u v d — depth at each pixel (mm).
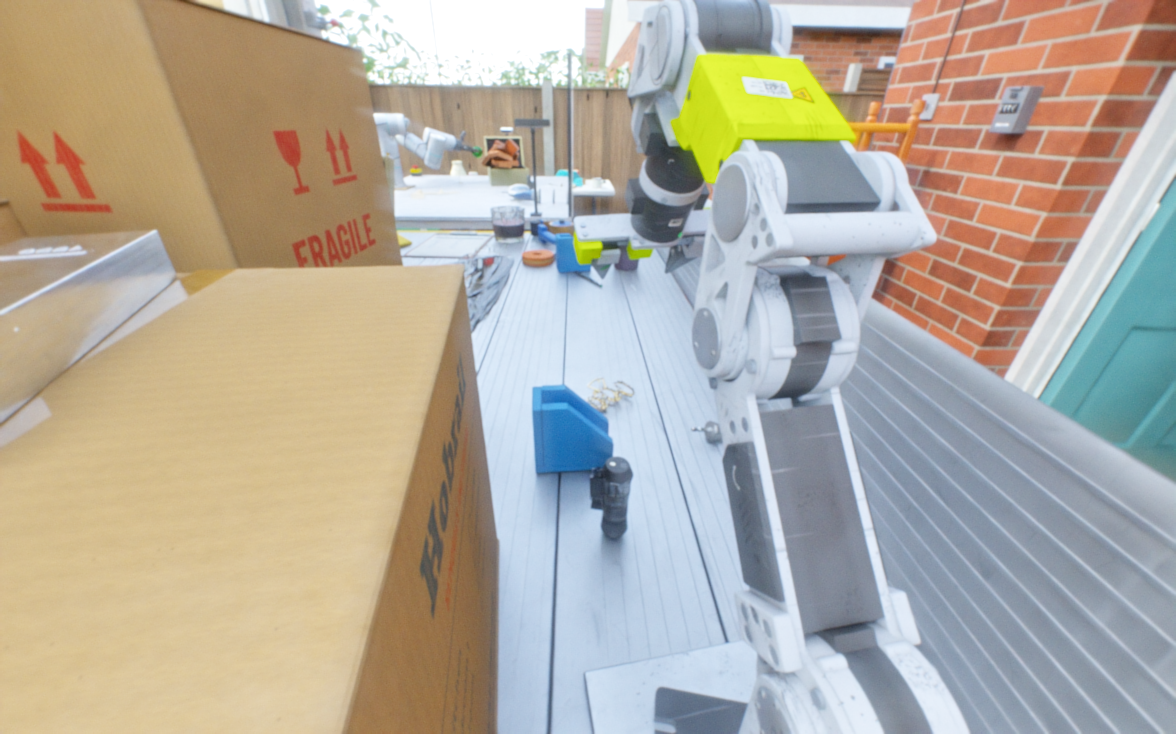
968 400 325
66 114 462
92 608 95
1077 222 1314
